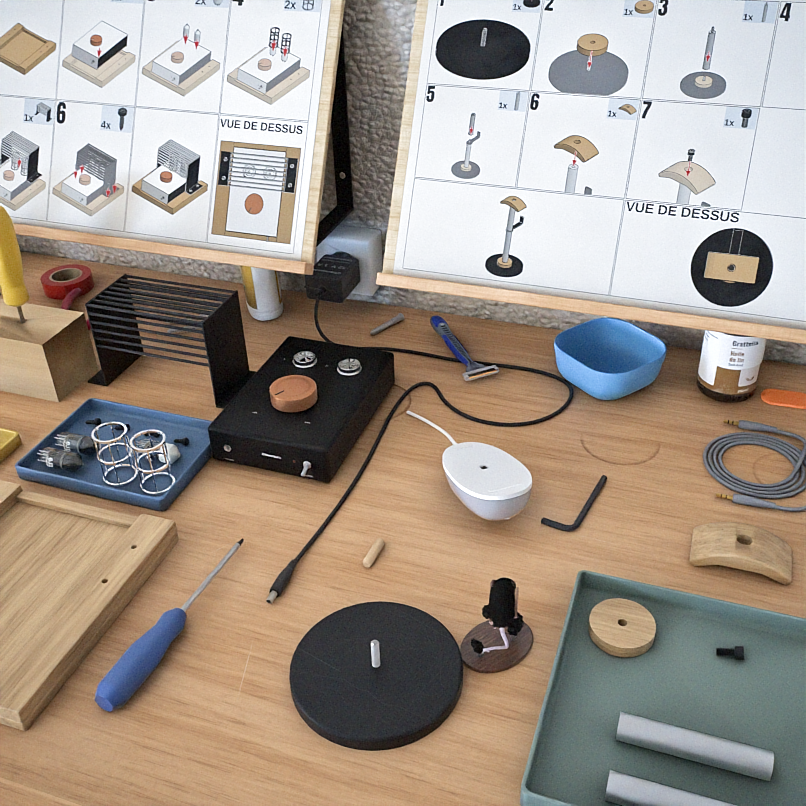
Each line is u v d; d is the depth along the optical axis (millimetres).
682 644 660
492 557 743
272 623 690
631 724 585
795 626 660
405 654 649
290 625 688
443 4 849
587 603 695
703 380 918
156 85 947
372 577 728
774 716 608
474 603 702
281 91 906
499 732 607
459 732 607
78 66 973
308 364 909
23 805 571
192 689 642
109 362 967
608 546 750
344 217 1028
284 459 820
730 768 568
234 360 950
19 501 800
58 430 884
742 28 773
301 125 903
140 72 951
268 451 821
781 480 815
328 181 1045
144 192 964
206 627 689
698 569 726
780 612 687
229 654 667
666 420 895
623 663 648
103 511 778
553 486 816
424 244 876
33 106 995
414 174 872
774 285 785
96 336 938
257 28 907
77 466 835
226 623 692
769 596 701
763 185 780
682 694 625
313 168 904
